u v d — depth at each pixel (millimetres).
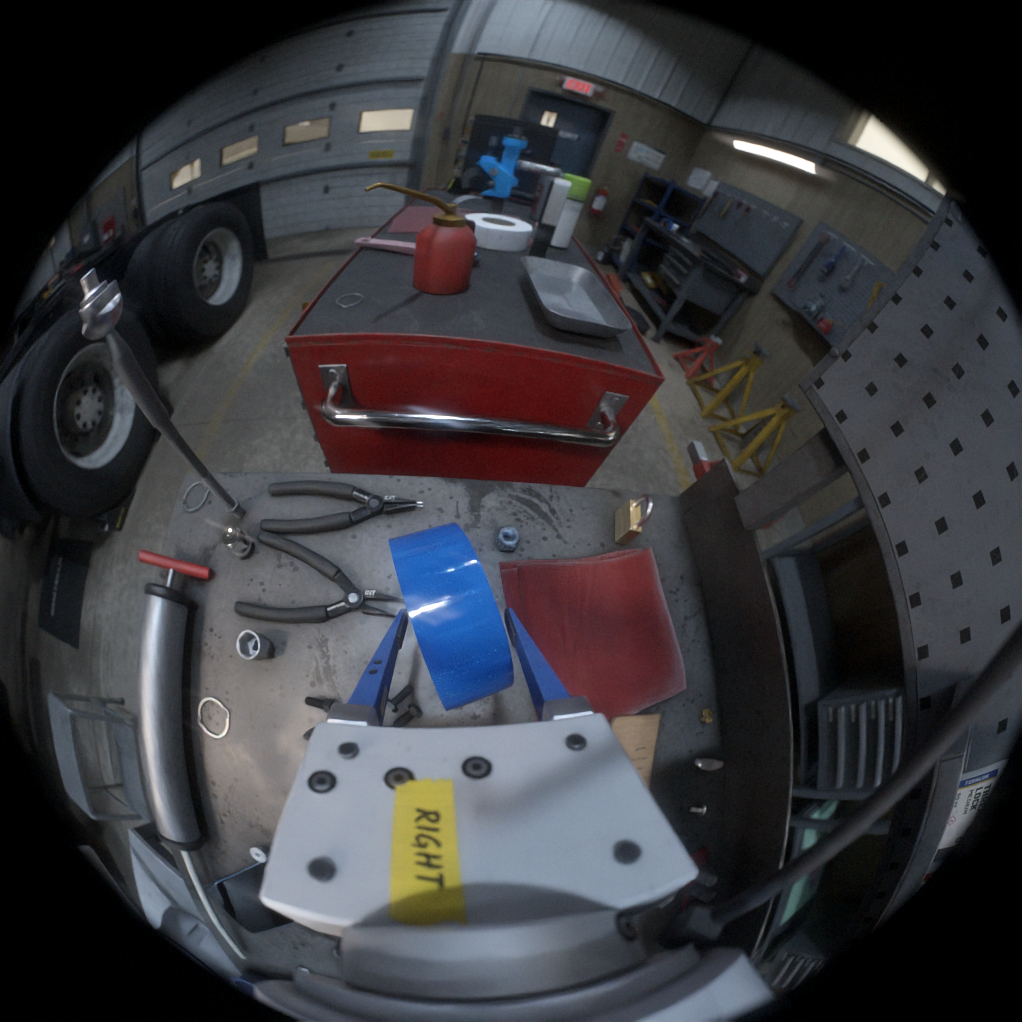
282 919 88
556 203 401
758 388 2055
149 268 644
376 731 81
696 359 2460
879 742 554
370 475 339
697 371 2466
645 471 1703
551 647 297
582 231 3101
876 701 667
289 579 271
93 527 764
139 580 815
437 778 67
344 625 268
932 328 61
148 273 659
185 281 870
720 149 1391
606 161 2128
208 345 1440
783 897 508
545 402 468
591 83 1068
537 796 64
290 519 296
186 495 267
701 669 327
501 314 413
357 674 253
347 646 261
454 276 386
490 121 622
